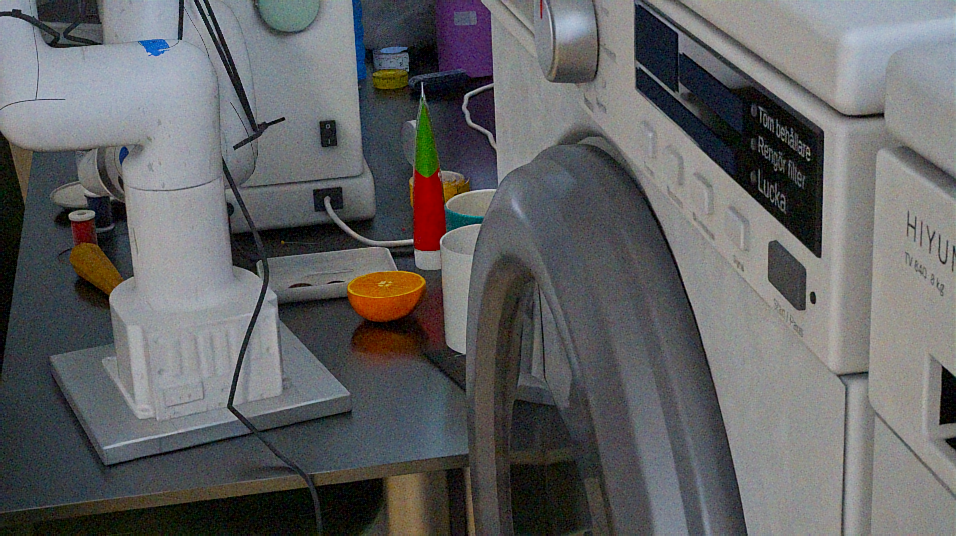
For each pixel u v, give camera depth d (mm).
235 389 1411
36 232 1913
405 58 2468
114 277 1716
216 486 1348
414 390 1491
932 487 520
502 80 1109
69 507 1331
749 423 686
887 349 534
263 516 1798
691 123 691
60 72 1367
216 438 1415
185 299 1436
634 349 754
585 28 827
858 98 542
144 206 1413
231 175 1601
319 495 1813
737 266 660
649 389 743
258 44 1798
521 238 877
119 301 1458
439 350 1562
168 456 1396
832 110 560
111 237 1887
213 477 1359
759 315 660
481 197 1673
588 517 1135
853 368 576
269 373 1443
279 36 1800
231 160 1592
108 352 1553
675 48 704
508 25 1040
